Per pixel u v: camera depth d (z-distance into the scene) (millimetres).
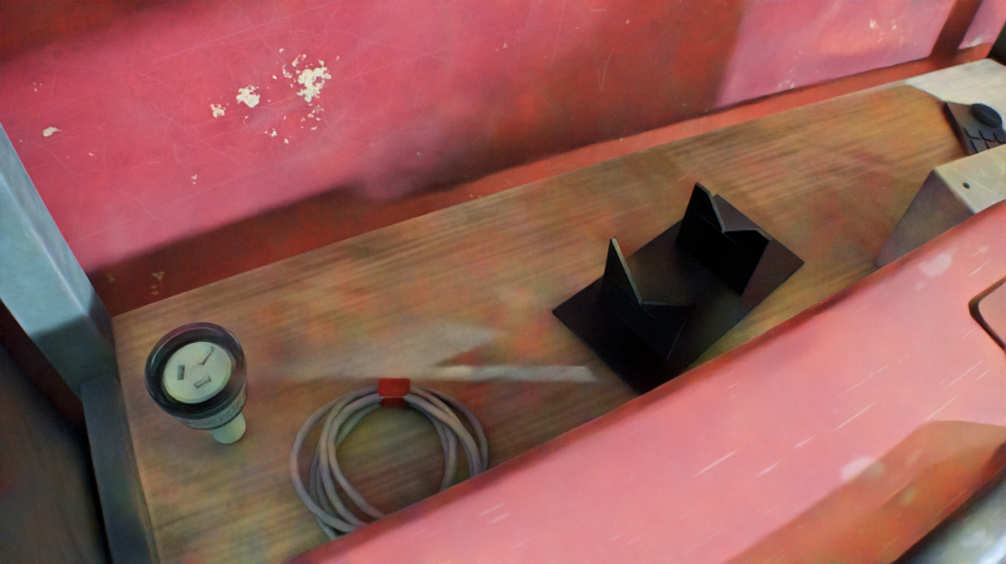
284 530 373
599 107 589
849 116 617
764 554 200
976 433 226
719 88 637
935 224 426
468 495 209
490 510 205
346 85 463
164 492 379
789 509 209
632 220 521
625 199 533
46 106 370
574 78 550
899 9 661
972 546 182
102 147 409
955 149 603
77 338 406
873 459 220
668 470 215
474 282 480
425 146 538
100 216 446
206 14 379
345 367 436
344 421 415
